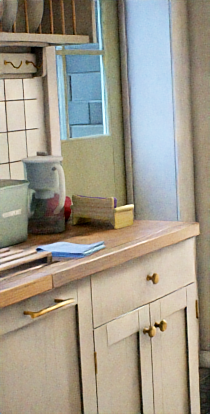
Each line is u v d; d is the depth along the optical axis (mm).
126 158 4189
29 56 3077
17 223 2645
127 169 4194
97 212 2886
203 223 4251
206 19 4098
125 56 4116
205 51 4123
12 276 2213
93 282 2405
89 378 2402
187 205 4146
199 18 4116
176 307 2819
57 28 3047
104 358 2463
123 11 4089
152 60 4059
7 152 3027
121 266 2527
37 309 2194
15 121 3059
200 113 4180
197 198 4250
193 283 2915
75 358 2356
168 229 2781
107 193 4077
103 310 2452
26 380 2178
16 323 2125
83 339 2372
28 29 2721
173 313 2819
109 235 2726
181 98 4065
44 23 3071
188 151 4188
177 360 2852
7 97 3019
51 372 2266
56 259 2384
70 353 2336
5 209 2586
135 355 2624
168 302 2772
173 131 4054
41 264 2326
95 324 2420
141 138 4146
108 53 4051
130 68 4125
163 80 4044
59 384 2297
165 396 2789
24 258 2274
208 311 4303
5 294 2054
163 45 4020
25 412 2178
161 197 4134
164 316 2753
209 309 4299
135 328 2604
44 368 2240
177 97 4041
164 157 4096
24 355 2168
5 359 2106
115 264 2460
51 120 3217
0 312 2073
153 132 4108
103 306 2452
